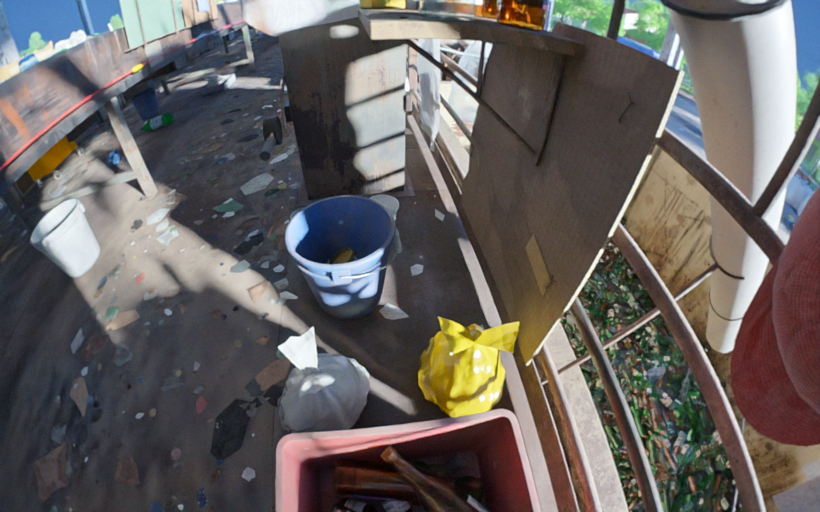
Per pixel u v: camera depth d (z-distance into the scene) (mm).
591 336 478
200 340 870
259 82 2664
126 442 658
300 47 814
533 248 605
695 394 1749
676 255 2530
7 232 1421
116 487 577
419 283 994
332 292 781
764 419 141
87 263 1059
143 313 932
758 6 86
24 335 855
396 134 1100
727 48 146
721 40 144
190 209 1295
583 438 763
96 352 827
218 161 1571
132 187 1505
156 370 802
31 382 729
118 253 1137
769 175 226
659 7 23642
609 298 2792
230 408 742
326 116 1014
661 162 2509
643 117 273
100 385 756
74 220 936
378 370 816
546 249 560
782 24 83
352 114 1021
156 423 703
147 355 832
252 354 844
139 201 1381
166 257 1102
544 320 591
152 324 904
